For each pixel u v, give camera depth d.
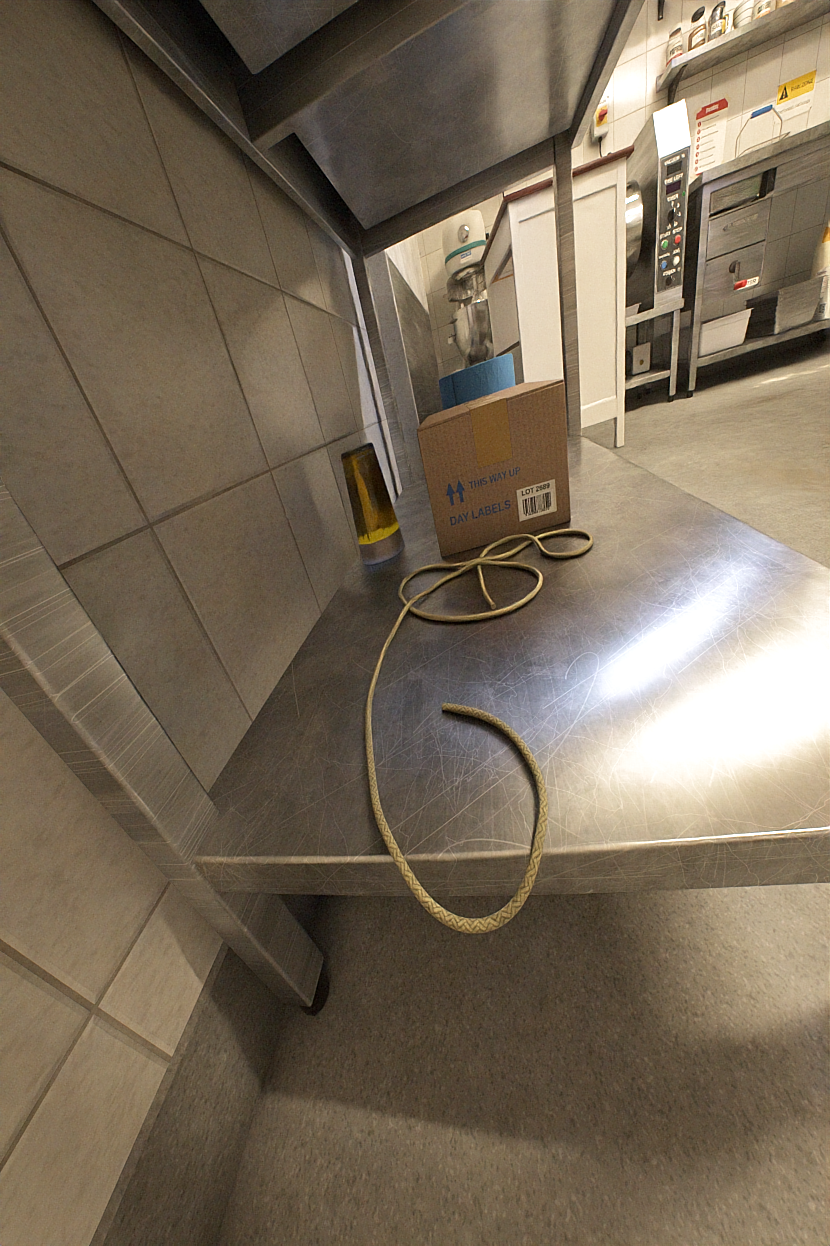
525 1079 0.266
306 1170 0.260
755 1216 0.196
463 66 0.450
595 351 1.484
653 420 1.879
